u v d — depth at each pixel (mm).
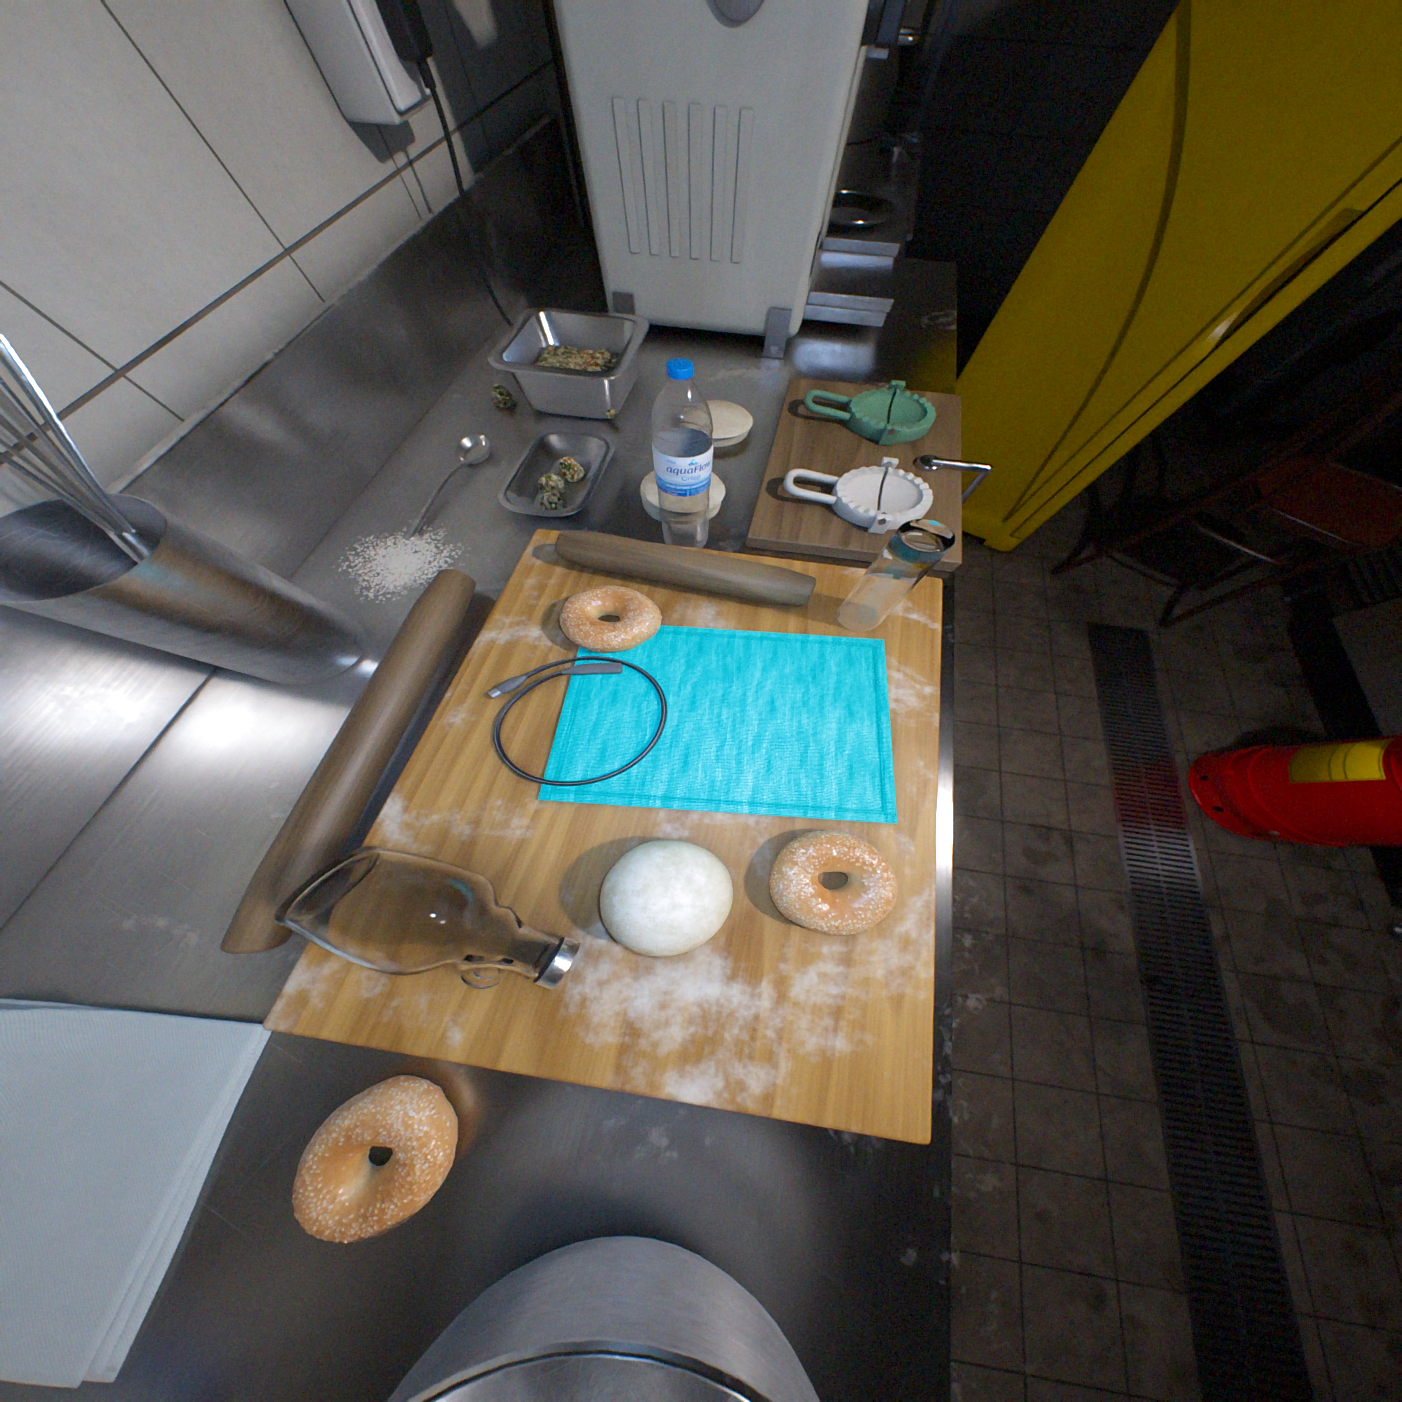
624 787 291
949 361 562
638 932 218
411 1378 167
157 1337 208
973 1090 904
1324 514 1010
